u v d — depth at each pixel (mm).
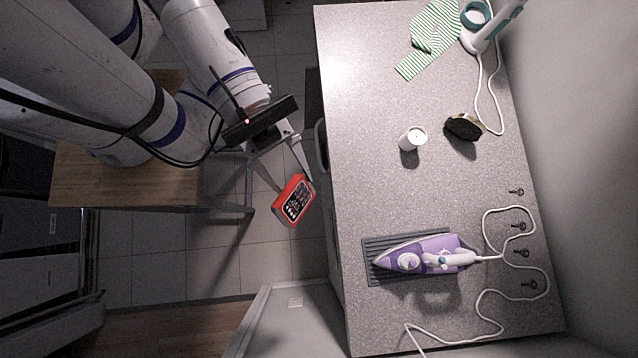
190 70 402
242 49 400
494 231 692
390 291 656
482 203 703
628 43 504
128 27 448
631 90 505
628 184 522
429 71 764
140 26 476
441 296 659
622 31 511
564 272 667
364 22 782
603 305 585
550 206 689
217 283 1496
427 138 728
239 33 1769
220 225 1551
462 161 721
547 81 667
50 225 1215
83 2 361
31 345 1049
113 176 679
